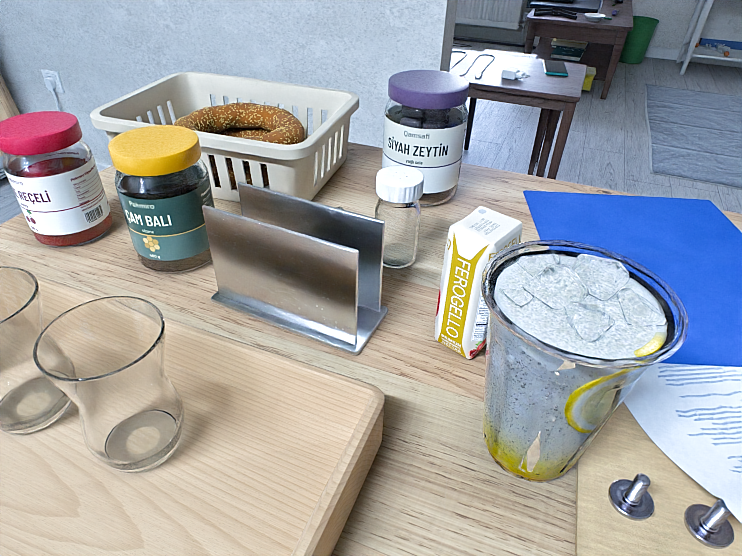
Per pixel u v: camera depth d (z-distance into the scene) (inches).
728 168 96.09
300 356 15.29
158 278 18.11
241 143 19.87
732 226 21.75
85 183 18.59
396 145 21.14
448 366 15.11
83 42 72.40
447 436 13.19
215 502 11.40
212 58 66.06
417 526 11.32
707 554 10.83
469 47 164.46
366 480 12.16
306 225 16.03
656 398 14.09
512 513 11.60
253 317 16.54
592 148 102.47
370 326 16.16
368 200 22.91
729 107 123.54
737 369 14.93
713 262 19.34
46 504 11.28
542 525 11.40
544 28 123.07
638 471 12.34
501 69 66.60
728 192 88.71
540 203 23.00
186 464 12.13
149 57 69.63
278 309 16.19
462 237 13.26
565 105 59.70
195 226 17.52
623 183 90.53
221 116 24.93
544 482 12.23
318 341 15.73
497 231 13.30
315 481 11.86
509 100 61.95
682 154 100.74
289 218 16.19
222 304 16.91
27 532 10.79
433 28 54.08
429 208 22.47
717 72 148.03
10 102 40.39
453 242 13.48
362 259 15.77
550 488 12.11
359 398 12.25
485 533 11.23
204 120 24.29
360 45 57.97
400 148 21.06
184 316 16.57
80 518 11.05
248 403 13.58
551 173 64.82
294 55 61.62
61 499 11.38
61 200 18.21
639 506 11.47
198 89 27.14
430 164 21.09
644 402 13.97
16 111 40.89
